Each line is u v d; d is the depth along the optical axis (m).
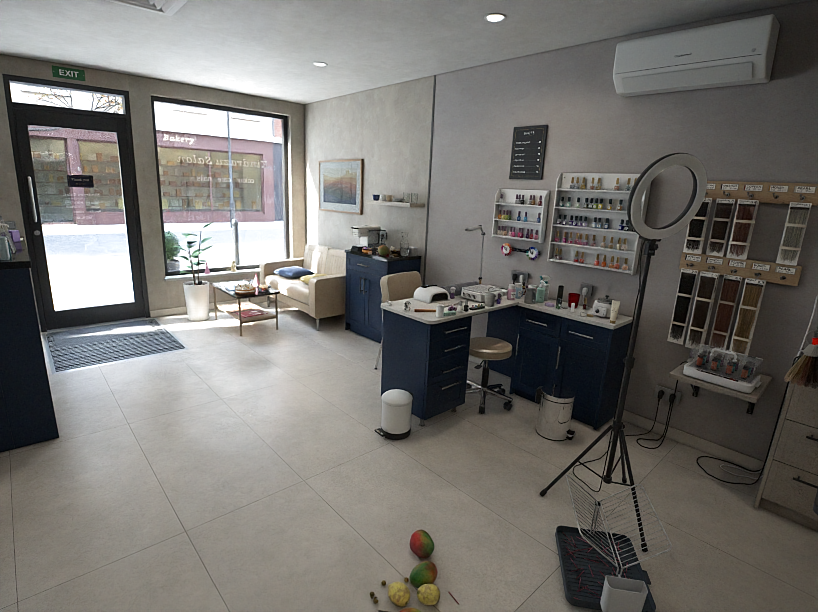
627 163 2.900
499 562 1.870
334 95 5.095
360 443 2.723
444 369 2.920
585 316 2.973
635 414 3.080
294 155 5.775
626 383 2.050
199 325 4.829
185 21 2.895
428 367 2.795
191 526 1.981
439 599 1.682
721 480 2.482
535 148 3.366
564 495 2.320
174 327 4.721
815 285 2.276
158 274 4.979
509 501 2.258
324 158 5.529
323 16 2.745
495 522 2.106
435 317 2.780
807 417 2.037
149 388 3.296
